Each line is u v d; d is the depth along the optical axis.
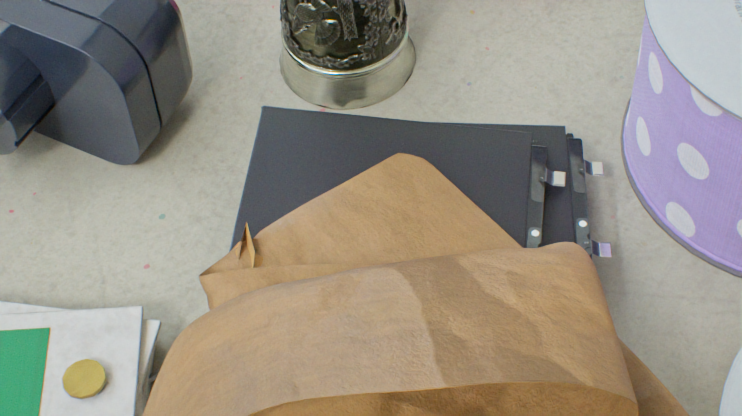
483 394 0.346
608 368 0.314
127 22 0.410
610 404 0.330
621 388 0.310
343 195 0.394
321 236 0.385
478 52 0.466
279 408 0.326
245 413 0.297
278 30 0.477
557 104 0.450
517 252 0.347
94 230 0.427
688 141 0.384
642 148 0.415
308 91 0.453
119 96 0.409
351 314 0.319
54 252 0.422
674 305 0.400
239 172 0.439
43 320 0.386
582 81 0.456
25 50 0.416
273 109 0.421
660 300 0.402
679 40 0.375
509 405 0.346
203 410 0.305
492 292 0.327
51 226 0.429
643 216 0.421
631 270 0.409
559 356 0.310
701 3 0.383
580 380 0.306
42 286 0.415
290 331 0.316
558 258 0.346
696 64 0.369
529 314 0.321
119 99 0.410
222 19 0.481
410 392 0.337
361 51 0.436
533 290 0.330
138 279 0.415
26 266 0.419
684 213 0.406
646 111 0.404
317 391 0.299
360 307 0.321
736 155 0.371
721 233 0.398
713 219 0.397
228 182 0.436
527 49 0.466
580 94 0.452
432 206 0.393
